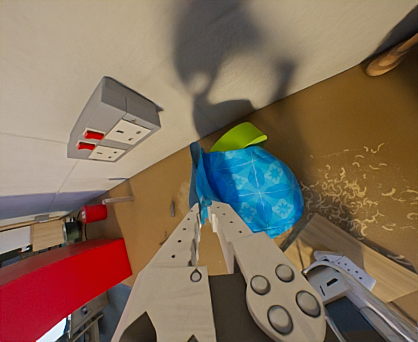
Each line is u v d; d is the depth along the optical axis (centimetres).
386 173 16.5
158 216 42.0
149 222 44.1
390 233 16.0
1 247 77.4
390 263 15.3
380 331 8.7
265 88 21.8
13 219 61.8
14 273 29.1
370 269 16.2
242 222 7.6
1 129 12.7
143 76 14.0
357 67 18.7
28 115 12.2
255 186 19.8
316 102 22.5
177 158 39.2
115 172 41.4
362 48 15.8
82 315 196.5
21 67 8.6
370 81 17.8
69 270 31.8
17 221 71.0
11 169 20.0
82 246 49.7
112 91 12.3
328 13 10.7
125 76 13.2
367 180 17.8
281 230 24.6
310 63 17.2
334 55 16.0
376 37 14.8
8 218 56.1
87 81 11.9
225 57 14.4
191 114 24.2
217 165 18.3
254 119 28.7
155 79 15.0
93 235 71.1
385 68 16.2
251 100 24.6
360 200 18.2
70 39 8.0
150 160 40.7
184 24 9.8
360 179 18.4
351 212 18.8
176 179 38.9
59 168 26.5
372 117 17.6
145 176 46.3
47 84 10.2
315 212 21.4
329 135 21.3
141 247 46.0
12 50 7.8
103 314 265.0
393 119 16.4
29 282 25.3
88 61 10.0
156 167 43.6
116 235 55.7
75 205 74.9
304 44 13.8
